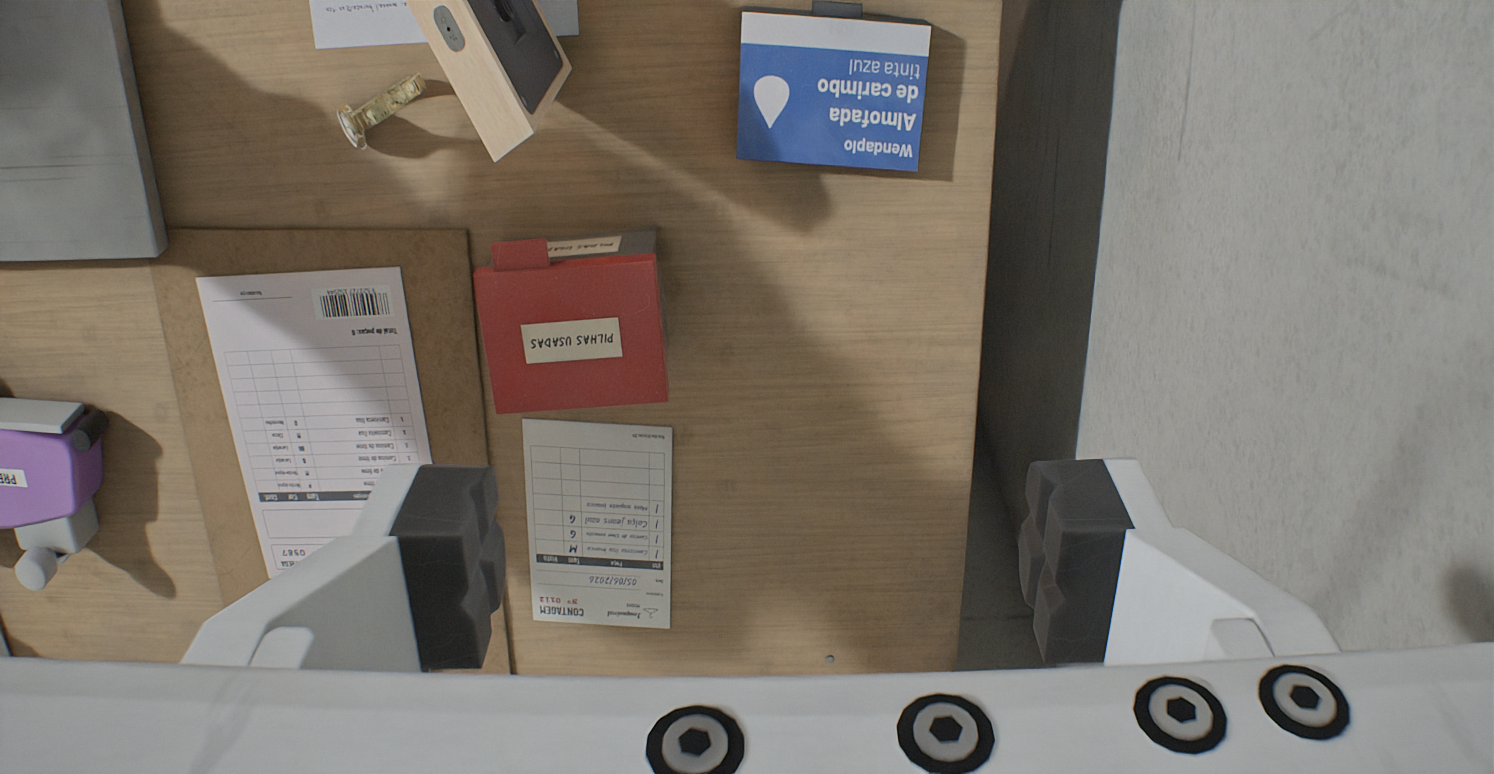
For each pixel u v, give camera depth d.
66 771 0.080
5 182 0.624
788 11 0.608
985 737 0.085
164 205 0.655
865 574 0.769
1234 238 0.522
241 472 0.728
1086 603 0.129
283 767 0.082
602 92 0.633
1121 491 0.131
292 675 0.091
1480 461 0.328
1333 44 0.417
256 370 0.695
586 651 0.794
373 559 0.121
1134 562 0.124
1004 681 0.091
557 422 0.717
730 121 0.641
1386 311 0.384
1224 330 0.537
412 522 0.126
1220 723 0.085
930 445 0.728
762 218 0.665
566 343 0.629
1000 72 1.054
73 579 0.769
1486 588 0.325
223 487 0.732
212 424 0.712
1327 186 0.427
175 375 0.698
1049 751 0.084
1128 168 0.682
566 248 0.644
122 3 0.604
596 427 0.719
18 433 0.679
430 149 0.644
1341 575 0.419
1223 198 0.534
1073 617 0.130
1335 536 0.424
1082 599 0.129
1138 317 0.669
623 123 0.640
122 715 0.085
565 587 0.769
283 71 0.623
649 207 0.661
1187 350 0.588
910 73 0.612
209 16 0.609
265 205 0.656
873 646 0.794
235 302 0.676
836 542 0.758
